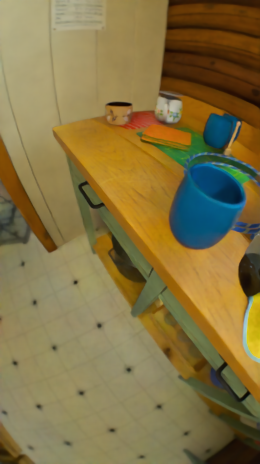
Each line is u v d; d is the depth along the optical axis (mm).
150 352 798
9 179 611
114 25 319
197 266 195
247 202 276
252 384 101
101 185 279
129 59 486
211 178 184
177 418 504
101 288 1036
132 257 396
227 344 135
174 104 424
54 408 517
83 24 275
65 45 328
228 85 403
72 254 1172
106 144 375
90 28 301
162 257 202
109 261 1016
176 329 770
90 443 368
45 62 350
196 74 478
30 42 252
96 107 618
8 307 884
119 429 463
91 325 887
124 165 318
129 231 246
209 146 406
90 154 343
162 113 456
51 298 967
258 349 115
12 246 1175
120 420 510
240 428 218
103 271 1108
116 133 426
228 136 356
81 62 418
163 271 202
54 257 1148
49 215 935
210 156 368
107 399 603
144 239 217
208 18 220
